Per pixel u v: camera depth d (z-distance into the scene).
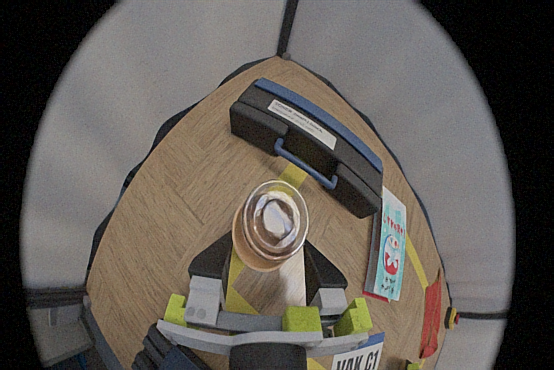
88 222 0.161
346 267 0.257
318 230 0.256
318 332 0.083
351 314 0.098
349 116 0.307
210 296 0.099
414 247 0.296
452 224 0.234
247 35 0.208
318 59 0.273
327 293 0.108
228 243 0.134
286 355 0.074
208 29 0.130
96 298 0.177
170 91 0.191
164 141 0.236
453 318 0.262
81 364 0.481
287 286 0.239
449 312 0.299
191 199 0.233
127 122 0.144
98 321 0.171
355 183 0.212
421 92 0.136
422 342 0.274
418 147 0.239
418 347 0.272
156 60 0.118
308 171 0.213
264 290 0.234
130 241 0.208
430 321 0.288
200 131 0.248
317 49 0.247
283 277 0.240
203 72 0.203
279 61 0.303
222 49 0.198
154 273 0.211
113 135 0.132
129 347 0.183
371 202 0.215
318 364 0.231
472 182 0.110
